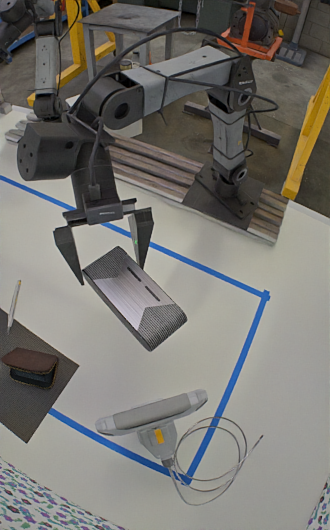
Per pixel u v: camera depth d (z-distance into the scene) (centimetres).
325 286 79.3
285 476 56.6
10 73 259.0
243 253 83.0
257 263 81.7
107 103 35.2
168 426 46.6
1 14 47.6
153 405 40.7
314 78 277.2
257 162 205.0
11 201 88.5
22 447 57.8
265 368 68.7
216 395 65.7
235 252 83.0
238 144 64.4
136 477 56.5
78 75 252.8
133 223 44.9
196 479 56.3
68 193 90.3
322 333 73.0
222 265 81.1
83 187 41.4
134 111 39.0
